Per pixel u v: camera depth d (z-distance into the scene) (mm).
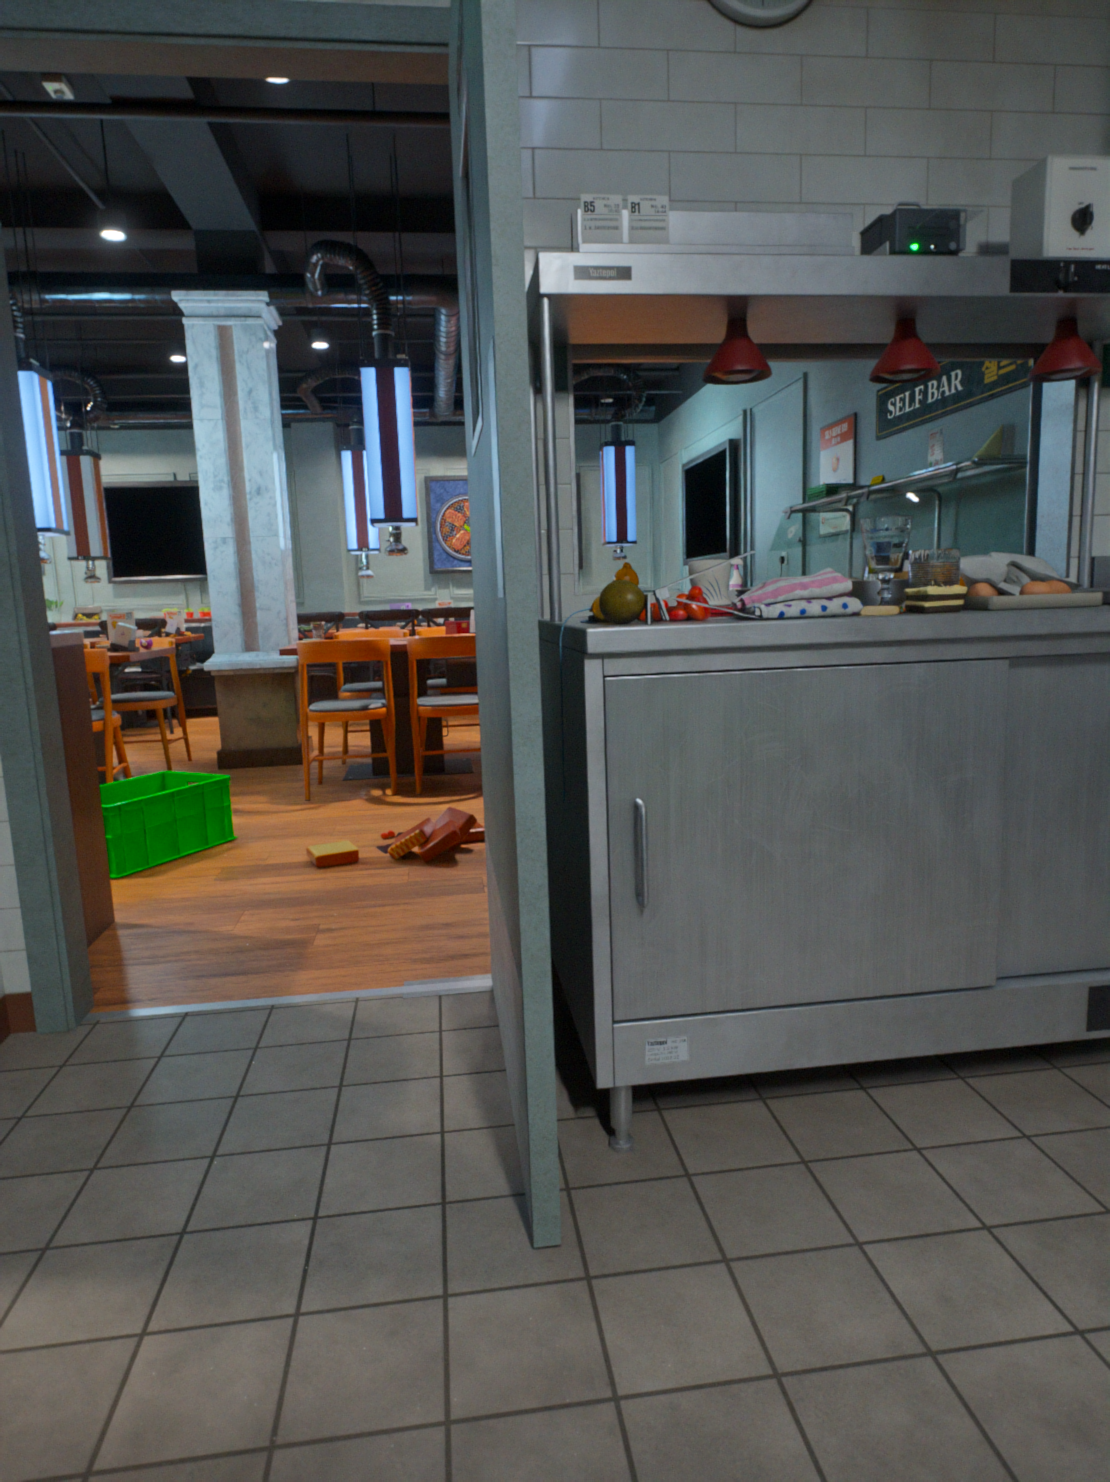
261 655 5465
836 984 1559
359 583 9411
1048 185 1816
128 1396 1126
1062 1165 1506
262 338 5222
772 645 1430
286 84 4194
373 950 2548
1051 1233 1350
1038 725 1568
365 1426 1073
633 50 1968
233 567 5387
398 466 4919
